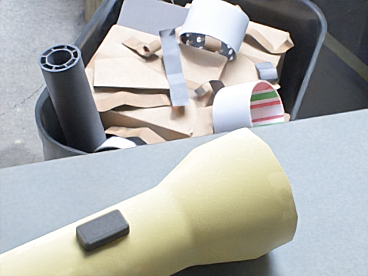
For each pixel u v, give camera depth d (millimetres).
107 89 1121
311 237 462
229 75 1184
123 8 1203
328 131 513
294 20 1266
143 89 1126
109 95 1114
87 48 1170
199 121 1095
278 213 413
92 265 389
